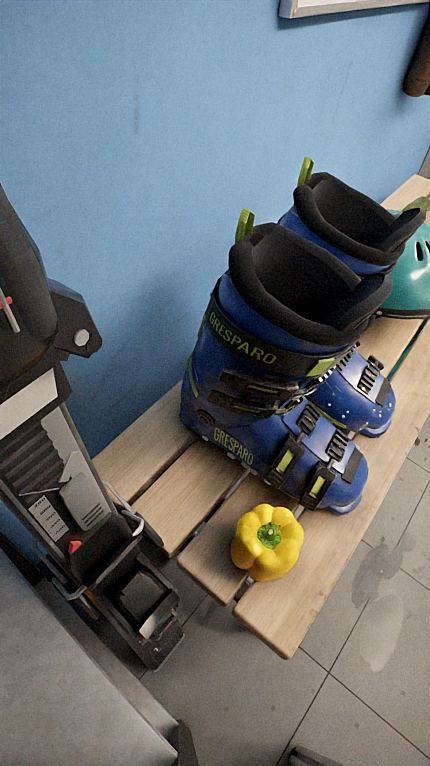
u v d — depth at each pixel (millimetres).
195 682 788
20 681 371
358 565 955
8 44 299
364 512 571
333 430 541
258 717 757
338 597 907
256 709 765
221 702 769
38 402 226
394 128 1118
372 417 600
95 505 320
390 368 750
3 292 141
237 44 487
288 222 473
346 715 765
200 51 450
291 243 407
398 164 1346
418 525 1025
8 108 326
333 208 511
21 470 256
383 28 753
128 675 679
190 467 600
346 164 981
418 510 1051
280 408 459
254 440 523
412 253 671
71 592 394
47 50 324
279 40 543
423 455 1158
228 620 866
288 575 512
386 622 877
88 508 314
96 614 398
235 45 485
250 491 582
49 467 275
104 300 561
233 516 558
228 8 444
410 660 831
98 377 647
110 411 732
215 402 465
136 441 621
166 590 406
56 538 315
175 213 579
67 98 362
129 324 637
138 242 551
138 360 716
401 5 758
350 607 895
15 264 138
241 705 768
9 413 213
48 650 390
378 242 494
